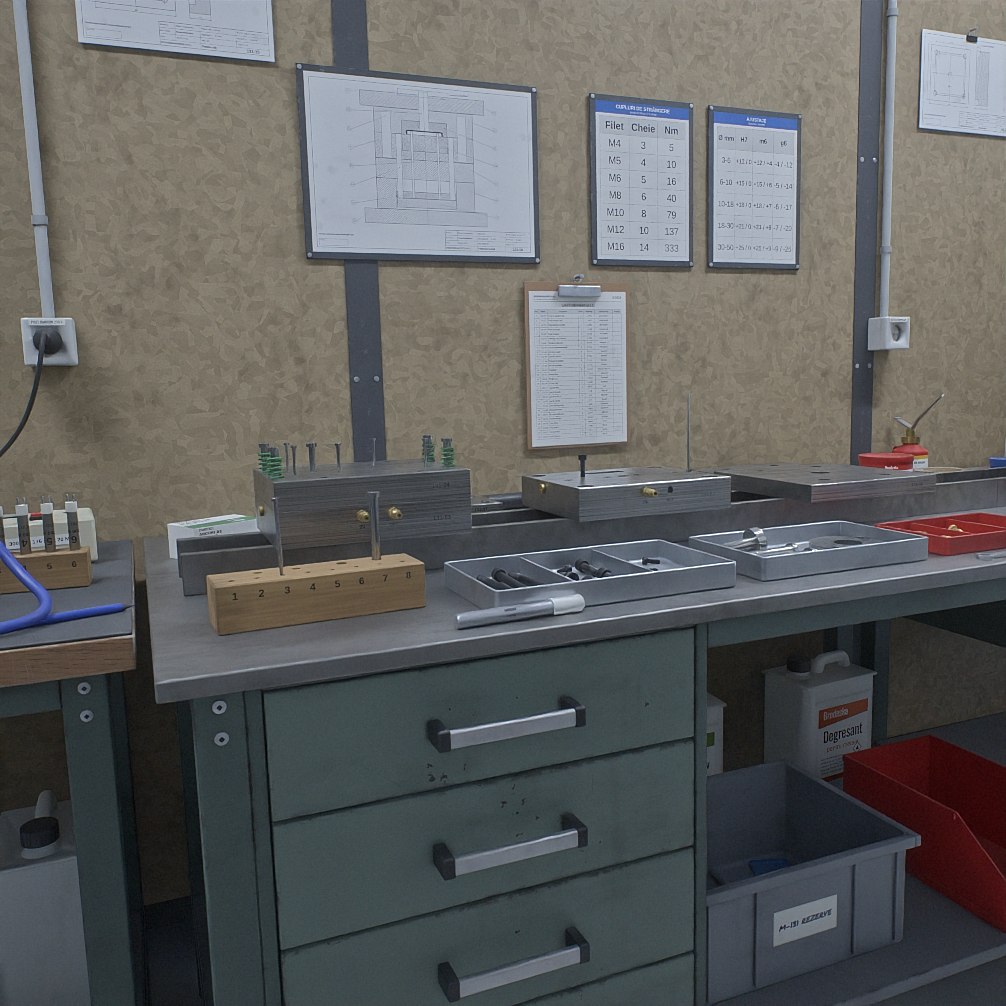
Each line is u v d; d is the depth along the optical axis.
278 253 1.557
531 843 0.917
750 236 1.908
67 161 1.422
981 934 1.362
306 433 1.610
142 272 1.480
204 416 1.542
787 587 1.039
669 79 1.802
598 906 1.000
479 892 0.941
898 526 1.313
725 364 1.928
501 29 1.661
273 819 0.850
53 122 1.409
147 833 1.584
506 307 1.726
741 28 1.851
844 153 1.983
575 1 1.709
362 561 1.002
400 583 0.978
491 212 1.687
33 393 1.306
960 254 2.142
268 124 1.528
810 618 1.068
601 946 1.007
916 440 2.023
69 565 1.134
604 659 0.967
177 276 1.501
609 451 1.845
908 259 2.085
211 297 1.525
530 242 1.723
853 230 2.016
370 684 0.871
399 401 1.668
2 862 1.171
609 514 1.244
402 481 1.127
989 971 1.580
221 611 0.901
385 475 1.118
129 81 1.442
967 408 2.207
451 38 1.628
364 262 1.613
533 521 1.245
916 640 2.230
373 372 1.641
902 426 2.135
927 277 2.112
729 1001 1.232
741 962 1.233
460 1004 0.948
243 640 0.885
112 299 1.468
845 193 1.996
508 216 1.700
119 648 0.922
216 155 1.503
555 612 0.940
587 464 1.830
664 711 1.004
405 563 0.985
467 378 1.712
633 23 1.759
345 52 1.560
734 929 1.222
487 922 0.949
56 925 1.181
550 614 0.942
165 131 1.470
